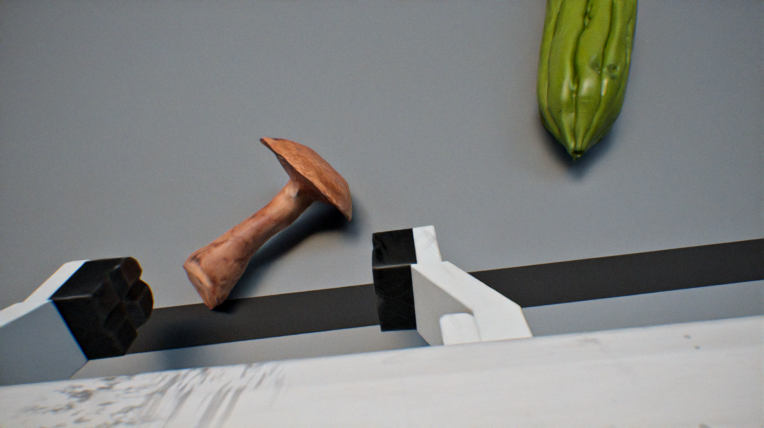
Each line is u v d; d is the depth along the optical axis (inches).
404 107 7.42
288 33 8.91
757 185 6.12
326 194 5.03
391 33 8.73
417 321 3.80
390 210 6.17
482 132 6.98
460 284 3.22
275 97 7.74
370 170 6.62
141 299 4.28
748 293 5.20
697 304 5.15
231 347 5.11
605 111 5.86
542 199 6.15
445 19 8.93
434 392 2.03
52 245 6.09
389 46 8.48
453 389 2.04
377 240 3.93
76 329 3.78
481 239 5.81
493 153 6.71
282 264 5.73
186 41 8.91
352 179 6.54
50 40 9.18
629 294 5.25
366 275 5.58
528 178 6.39
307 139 7.08
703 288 5.26
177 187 6.61
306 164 5.02
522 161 6.58
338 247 5.85
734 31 8.23
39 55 8.87
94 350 3.91
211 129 7.33
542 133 6.91
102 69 8.48
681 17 8.58
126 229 6.19
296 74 8.10
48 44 9.09
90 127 7.50
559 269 5.49
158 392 2.21
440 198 6.25
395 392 2.05
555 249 5.67
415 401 2.00
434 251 3.67
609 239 5.72
